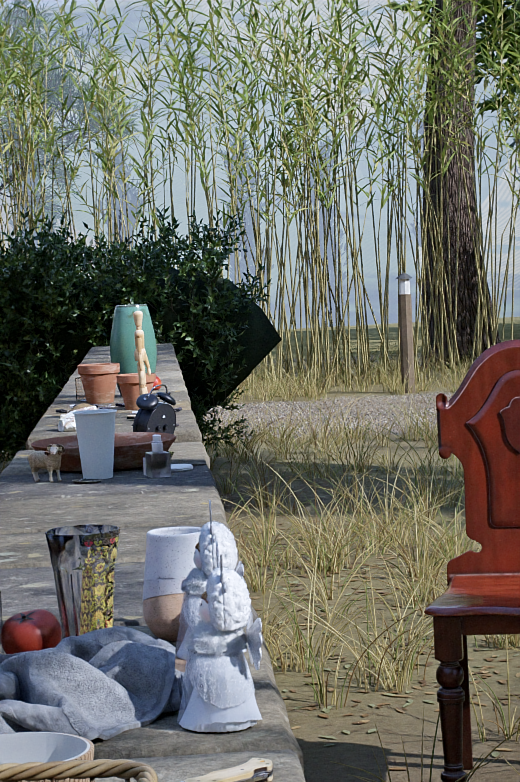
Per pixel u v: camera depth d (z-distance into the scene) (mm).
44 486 3809
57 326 10655
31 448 4947
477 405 4243
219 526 2059
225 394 10844
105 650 1844
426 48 17575
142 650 1836
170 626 2160
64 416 5106
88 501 3532
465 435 4242
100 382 6061
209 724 1740
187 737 1732
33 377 10722
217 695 1736
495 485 4218
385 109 16827
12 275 10579
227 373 10728
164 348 9941
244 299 10795
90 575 2011
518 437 4212
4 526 3232
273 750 1673
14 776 1151
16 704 1728
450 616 3833
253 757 1653
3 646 2065
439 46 17463
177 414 5494
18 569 2758
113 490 3687
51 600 2486
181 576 2157
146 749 1703
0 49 16215
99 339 10808
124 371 6284
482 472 4231
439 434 4254
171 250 10531
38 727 1716
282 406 15122
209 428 10732
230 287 10922
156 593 2164
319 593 6143
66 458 4008
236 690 1740
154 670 1817
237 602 1749
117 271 10706
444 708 3891
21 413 10703
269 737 1718
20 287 10598
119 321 6287
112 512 3353
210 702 1740
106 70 16065
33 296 10551
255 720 1764
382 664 5100
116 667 1814
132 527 3147
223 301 10739
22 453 4524
